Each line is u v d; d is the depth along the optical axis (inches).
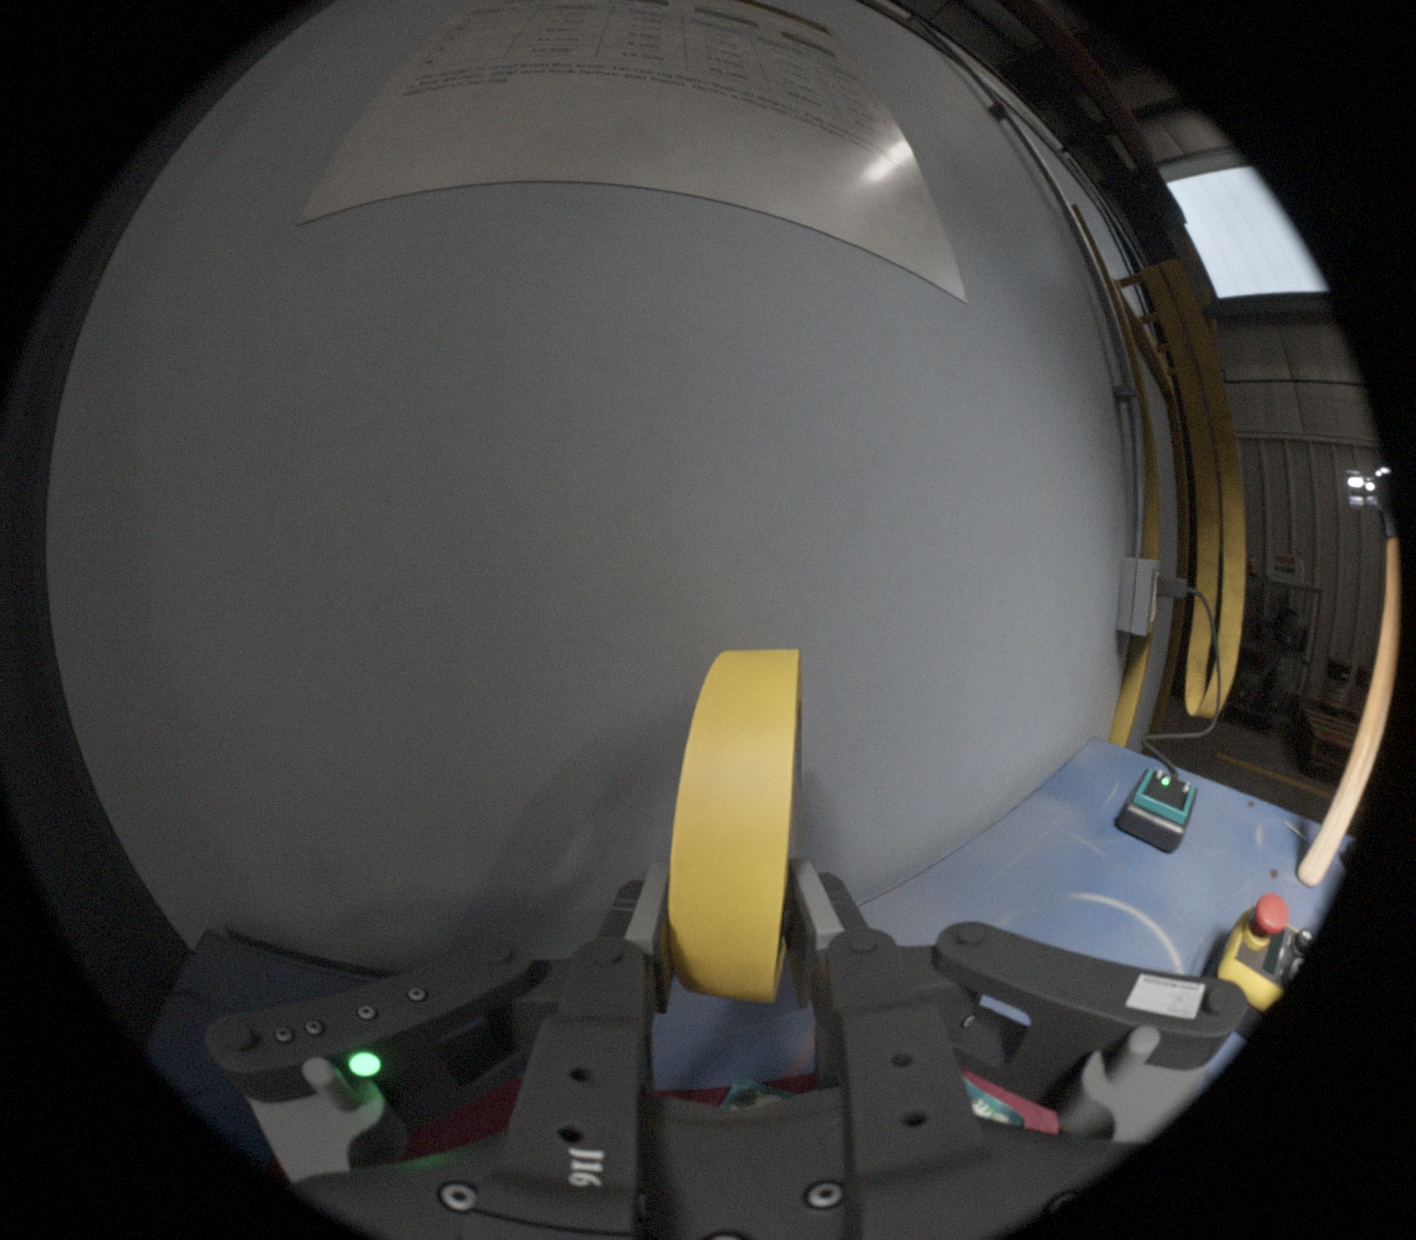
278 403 4.08
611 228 5.34
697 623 6.80
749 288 6.25
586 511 6.03
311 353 4.13
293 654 4.77
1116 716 16.73
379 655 5.30
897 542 7.91
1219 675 8.17
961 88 7.82
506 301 5.11
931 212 7.37
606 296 5.57
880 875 9.67
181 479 3.39
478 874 6.17
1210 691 10.81
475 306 4.97
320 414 4.43
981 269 8.23
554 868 6.62
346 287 4.07
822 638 7.60
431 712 5.66
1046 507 10.02
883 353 7.29
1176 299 7.89
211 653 4.07
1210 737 40.50
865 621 7.89
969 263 8.03
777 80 5.28
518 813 6.29
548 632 6.10
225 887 3.98
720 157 5.52
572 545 6.04
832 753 8.13
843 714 8.05
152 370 2.34
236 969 2.60
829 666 7.75
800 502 7.08
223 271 2.63
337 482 4.74
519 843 6.36
